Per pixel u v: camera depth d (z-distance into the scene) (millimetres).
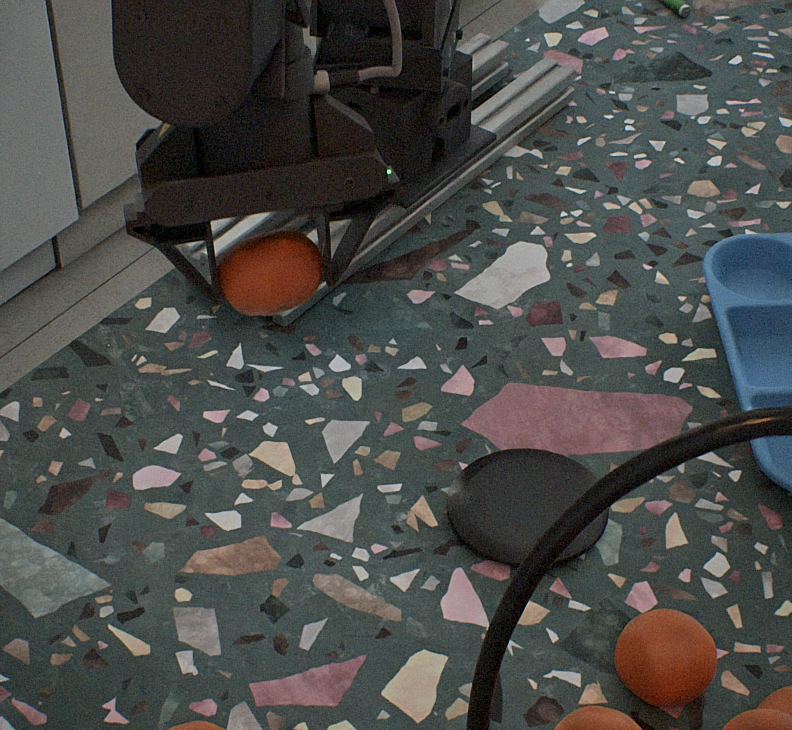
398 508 1000
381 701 892
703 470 1024
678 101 1342
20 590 951
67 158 2156
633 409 1066
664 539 981
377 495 1009
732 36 1420
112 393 1078
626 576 959
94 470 1025
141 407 1068
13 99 2033
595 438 1046
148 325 1130
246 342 1116
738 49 1404
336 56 1147
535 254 1189
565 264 1180
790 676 904
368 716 885
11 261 2145
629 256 1187
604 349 1110
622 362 1100
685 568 964
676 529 987
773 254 1166
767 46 1408
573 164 1274
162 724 881
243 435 1048
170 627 931
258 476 1021
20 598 947
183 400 1073
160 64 704
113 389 1081
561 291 1157
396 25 790
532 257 1186
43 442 1044
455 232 1209
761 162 1276
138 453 1036
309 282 827
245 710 888
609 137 1302
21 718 884
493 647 547
